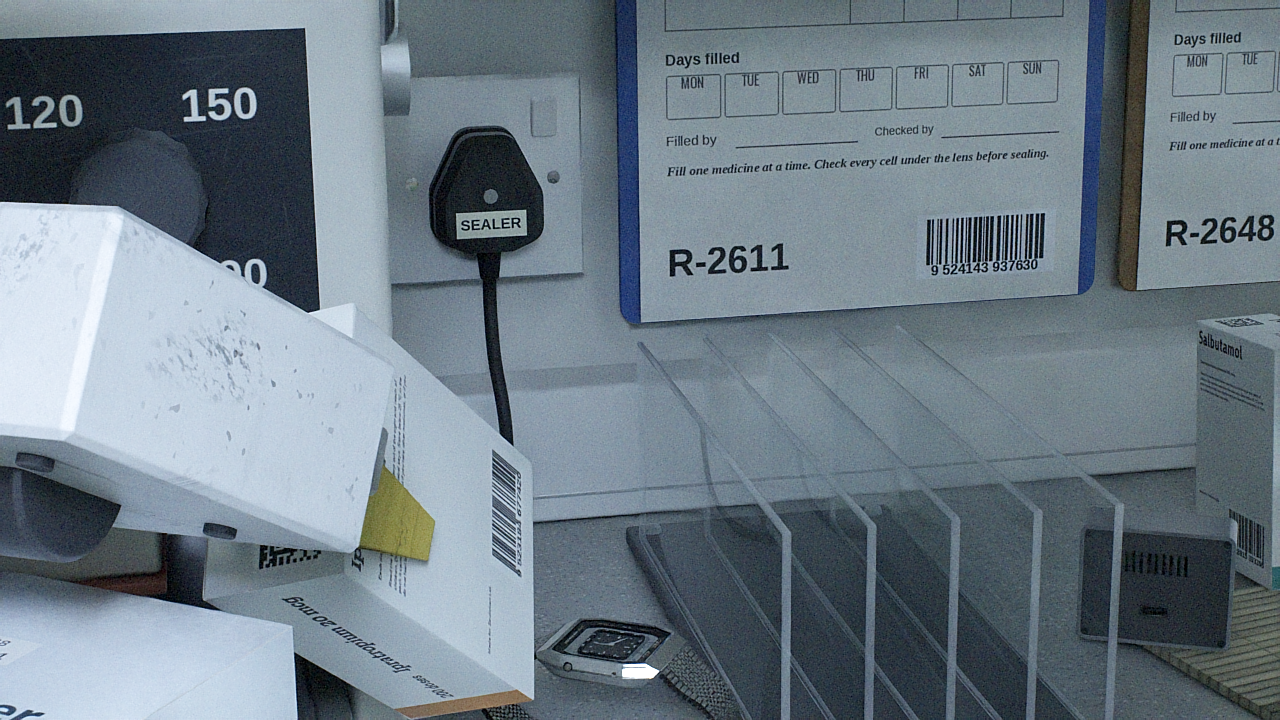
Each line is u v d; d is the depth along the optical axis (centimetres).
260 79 56.4
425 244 94.3
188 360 34.6
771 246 98.1
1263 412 86.0
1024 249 100.8
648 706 78.1
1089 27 98.8
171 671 39.8
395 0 72.2
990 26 97.7
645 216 96.5
